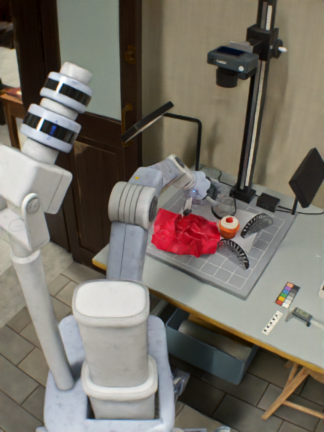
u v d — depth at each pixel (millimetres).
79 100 663
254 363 2026
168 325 1974
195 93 1795
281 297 1379
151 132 2048
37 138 648
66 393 1045
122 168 1908
